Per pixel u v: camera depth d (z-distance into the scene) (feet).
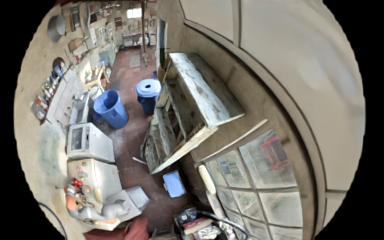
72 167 2.538
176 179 4.958
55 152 1.971
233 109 1.169
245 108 1.175
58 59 2.119
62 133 2.924
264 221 1.137
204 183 3.328
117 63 11.802
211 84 1.347
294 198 3.696
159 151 2.961
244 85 1.098
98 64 8.218
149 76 10.942
